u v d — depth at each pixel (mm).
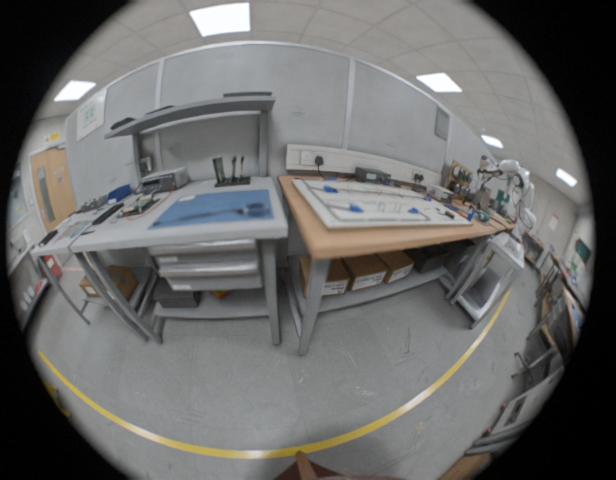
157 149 676
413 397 545
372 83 724
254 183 779
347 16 515
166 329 829
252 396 609
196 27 461
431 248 1370
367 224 423
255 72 598
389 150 1026
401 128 936
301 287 1020
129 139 556
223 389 610
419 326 995
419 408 468
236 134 790
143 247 899
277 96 714
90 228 334
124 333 656
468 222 599
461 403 362
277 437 418
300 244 1312
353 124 886
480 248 848
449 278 1269
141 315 726
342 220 420
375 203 591
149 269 1003
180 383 557
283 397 626
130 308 535
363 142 966
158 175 619
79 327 410
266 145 820
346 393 647
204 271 438
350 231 420
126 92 353
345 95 766
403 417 450
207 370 684
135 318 554
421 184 1190
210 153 808
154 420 279
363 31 708
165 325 852
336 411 557
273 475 206
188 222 404
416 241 423
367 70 663
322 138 910
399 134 963
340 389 671
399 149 1032
